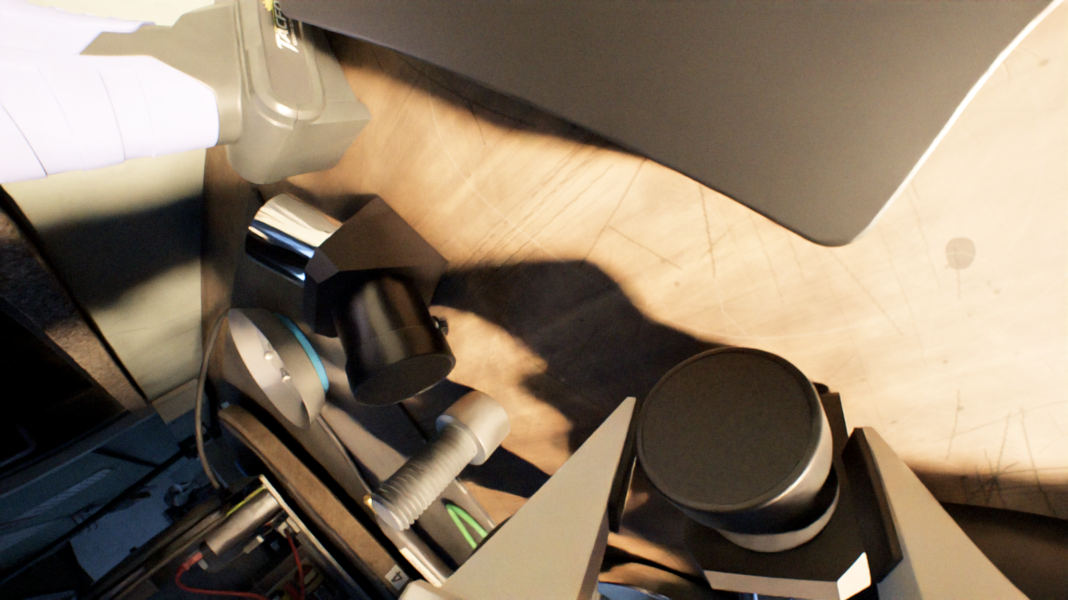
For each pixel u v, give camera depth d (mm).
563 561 59
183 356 545
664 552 160
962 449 78
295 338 238
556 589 55
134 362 433
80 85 69
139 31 80
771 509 56
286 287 236
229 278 312
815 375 93
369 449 289
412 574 442
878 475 63
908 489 58
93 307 279
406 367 118
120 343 367
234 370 461
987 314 65
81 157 75
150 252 282
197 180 253
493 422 165
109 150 80
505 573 59
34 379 453
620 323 119
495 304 144
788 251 84
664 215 96
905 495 57
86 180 178
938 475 84
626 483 78
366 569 348
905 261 72
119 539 2365
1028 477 71
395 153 136
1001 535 72
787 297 89
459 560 305
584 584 57
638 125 53
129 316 337
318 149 134
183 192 252
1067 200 51
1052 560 65
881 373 84
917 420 83
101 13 118
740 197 50
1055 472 68
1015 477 73
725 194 51
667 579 157
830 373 91
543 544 63
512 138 109
